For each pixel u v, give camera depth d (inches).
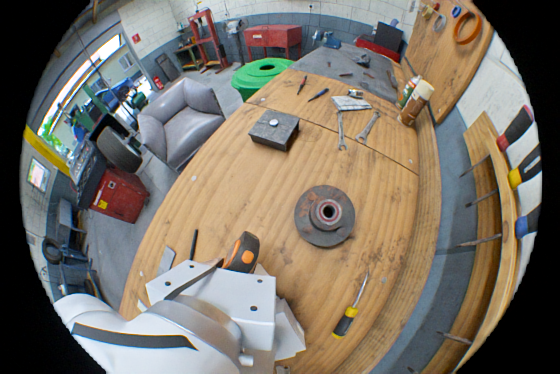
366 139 16.03
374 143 16.05
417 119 17.04
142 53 63.76
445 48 6.19
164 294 2.86
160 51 79.47
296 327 7.46
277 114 16.41
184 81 44.48
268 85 22.23
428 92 10.71
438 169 10.22
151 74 87.92
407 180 13.70
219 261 7.80
